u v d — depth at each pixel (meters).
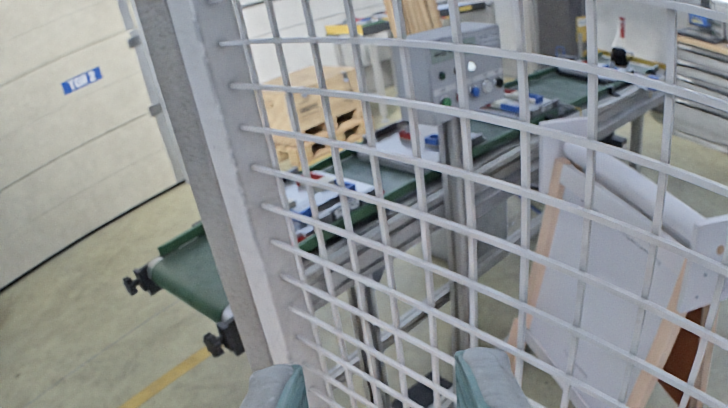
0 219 3.256
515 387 0.121
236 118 0.445
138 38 3.236
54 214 3.521
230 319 1.050
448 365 2.238
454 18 0.247
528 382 2.101
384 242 0.418
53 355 2.811
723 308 2.191
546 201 0.281
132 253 3.435
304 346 0.638
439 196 1.255
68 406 2.490
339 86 3.800
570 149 1.131
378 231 1.176
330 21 4.324
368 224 1.202
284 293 0.581
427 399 2.085
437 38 0.906
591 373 1.260
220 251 0.597
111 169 3.651
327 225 0.455
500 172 1.375
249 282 0.589
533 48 2.832
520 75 0.244
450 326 2.398
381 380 1.440
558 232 1.287
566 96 1.697
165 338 2.704
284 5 3.960
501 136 1.394
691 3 3.065
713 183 0.197
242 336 0.696
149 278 1.292
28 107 3.000
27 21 2.694
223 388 2.375
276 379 0.138
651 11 3.406
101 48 3.110
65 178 3.446
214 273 1.162
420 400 2.088
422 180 0.351
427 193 1.267
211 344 1.032
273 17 0.342
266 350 0.667
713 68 2.969
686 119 3.441
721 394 1.868
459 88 0.278
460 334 1.531
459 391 0.139
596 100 0.224
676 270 0.904
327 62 4.549
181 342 2.655
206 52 0.394
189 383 2.437
